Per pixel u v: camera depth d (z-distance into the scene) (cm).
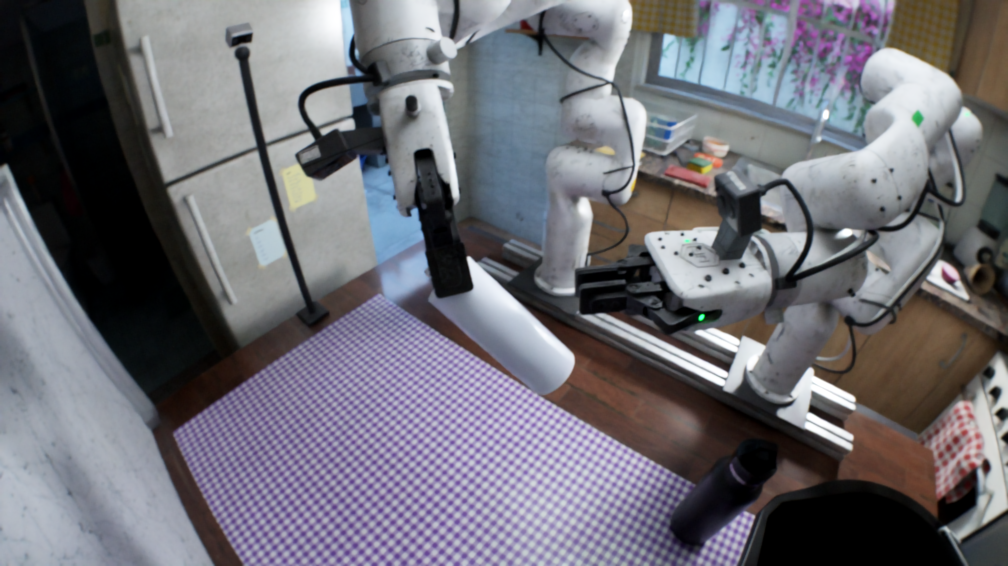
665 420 68.1
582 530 52.6
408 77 28.9
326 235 123.7
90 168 187.9
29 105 131.7
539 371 35.5
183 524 43.3
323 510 52.6
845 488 29.9
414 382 73.7
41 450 19.6
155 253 239.0
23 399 20.4
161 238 124.3
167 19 58.0
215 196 87.9
